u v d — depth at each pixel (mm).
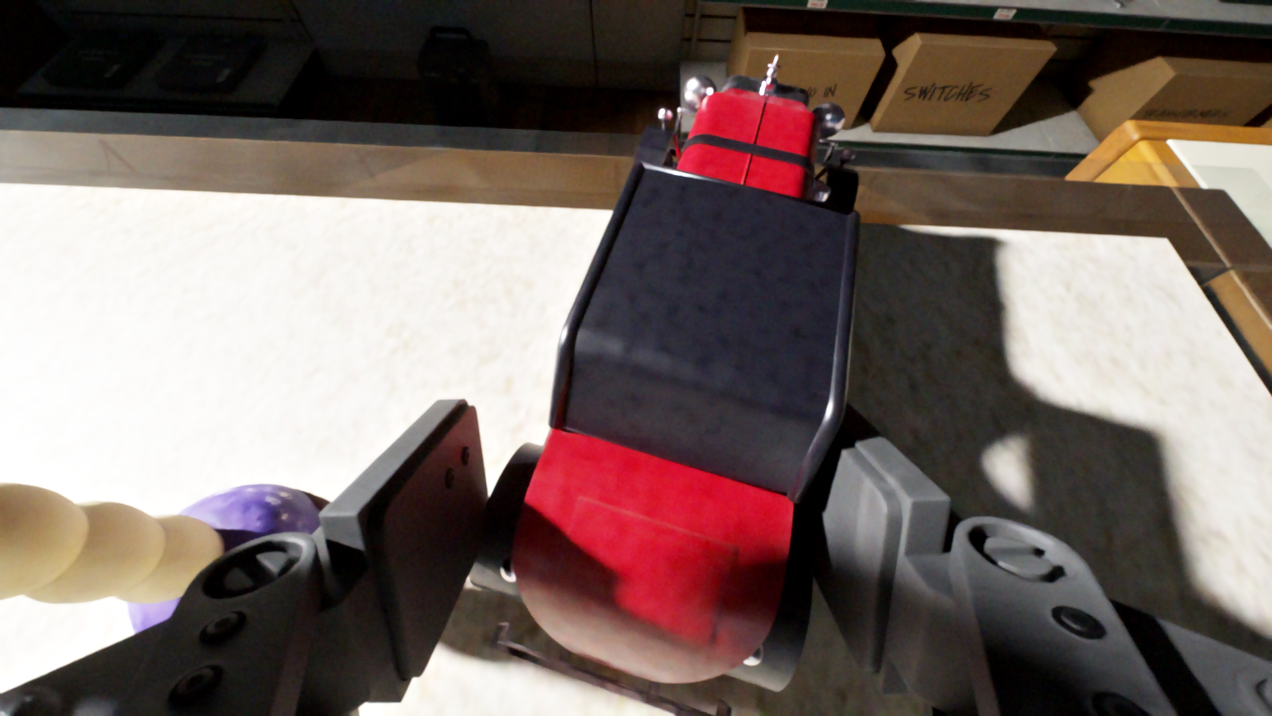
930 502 57
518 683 111
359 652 58
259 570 55
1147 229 209
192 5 1553
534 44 1646
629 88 1762
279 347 152
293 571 53
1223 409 151
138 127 1591
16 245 169
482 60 1430
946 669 55
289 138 1584
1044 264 179
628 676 112
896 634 61
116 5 1558
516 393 147
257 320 157
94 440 136
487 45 1469
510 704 109
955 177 221
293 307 159
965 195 215
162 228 174
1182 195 220
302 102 1620
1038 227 207
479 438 97
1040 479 138
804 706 111
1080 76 1580
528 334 157
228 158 213
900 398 150
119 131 1579
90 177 205
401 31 1621
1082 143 1511
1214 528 133
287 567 55
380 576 63
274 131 1599
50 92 1484
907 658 59
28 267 164
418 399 145
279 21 1593
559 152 1588
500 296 164
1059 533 131
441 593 77
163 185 204
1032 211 212
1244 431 148
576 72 1715
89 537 79
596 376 76
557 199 206
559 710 109
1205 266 201
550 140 1616
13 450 133
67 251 168
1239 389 155
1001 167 1584
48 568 72
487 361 152
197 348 151
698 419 75
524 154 220
